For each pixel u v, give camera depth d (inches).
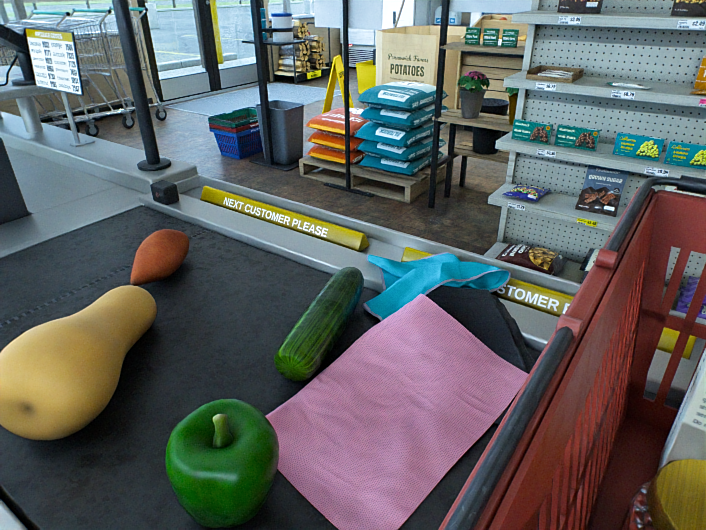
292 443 18.89
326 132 138.86
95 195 41.13
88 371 18.23
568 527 12.53
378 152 127.00
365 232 35.10
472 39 104.35
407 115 119.08
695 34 66.64
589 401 11.67
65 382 17.57
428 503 16.81
